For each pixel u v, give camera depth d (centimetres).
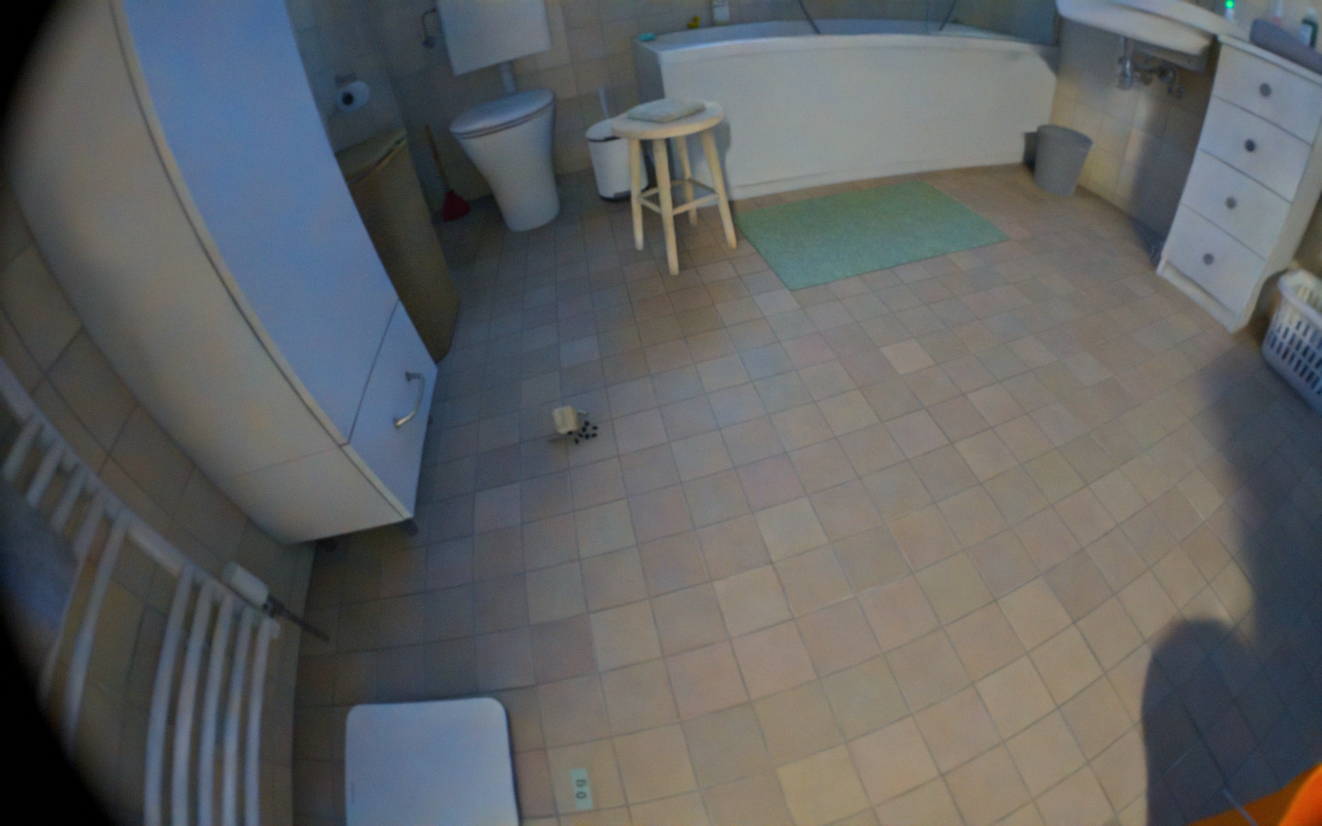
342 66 119.7
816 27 192.9
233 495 58.2
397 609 71.0
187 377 44.0
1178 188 131.7
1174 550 65.1
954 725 53.9
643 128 113.2
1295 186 69.8
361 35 132.8
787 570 74.9
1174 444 81.2
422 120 177.3
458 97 177.0
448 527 83.8
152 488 41.7
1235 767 34.9
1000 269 131.6
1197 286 113.1
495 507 87.0
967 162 189.0
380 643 66.0
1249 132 78.1
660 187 124.3
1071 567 67.8
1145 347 103.2
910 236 146.3
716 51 134.1
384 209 92.9
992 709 54.4
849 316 120.1
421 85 167.7
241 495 58.8
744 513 83.3
